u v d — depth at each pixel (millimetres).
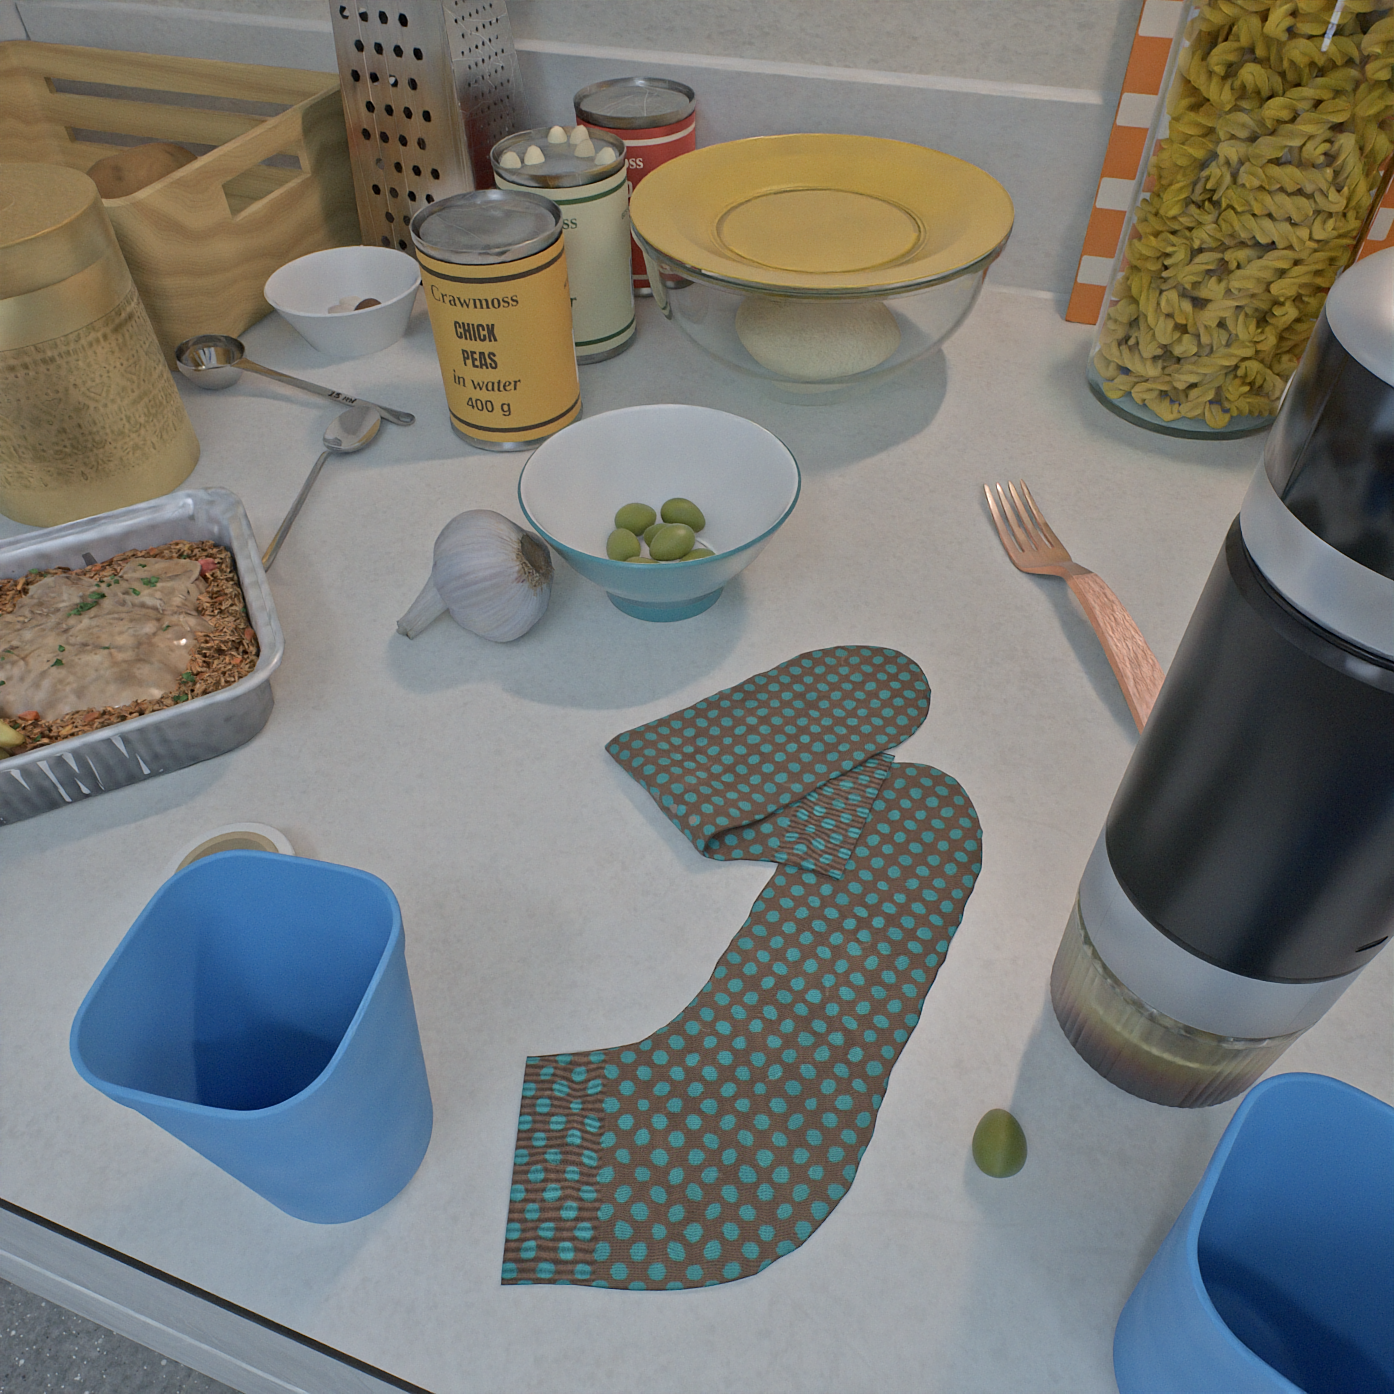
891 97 636
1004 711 431
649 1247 291
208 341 625
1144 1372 238
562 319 536
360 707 438
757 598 482
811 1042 331
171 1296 532
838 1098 319
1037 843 385
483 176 650
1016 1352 274
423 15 592
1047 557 495
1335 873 222
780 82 651
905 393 604
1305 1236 251
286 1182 260
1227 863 235
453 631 470
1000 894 371
